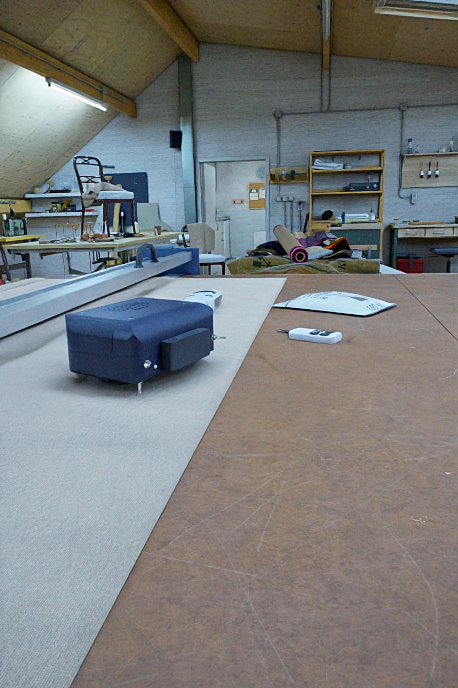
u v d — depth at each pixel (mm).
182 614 250
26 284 1430
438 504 335
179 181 8215
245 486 363
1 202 7857
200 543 303
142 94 8006
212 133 7968
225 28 6932
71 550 298
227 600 258
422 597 257
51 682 214
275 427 459
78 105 7040
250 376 600
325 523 319
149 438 442
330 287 1238
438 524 314
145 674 218
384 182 7728
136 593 265
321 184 7879
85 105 7172
